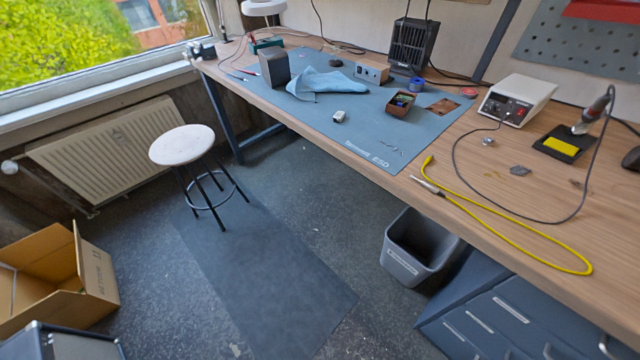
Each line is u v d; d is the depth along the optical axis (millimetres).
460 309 710
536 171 559
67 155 1352
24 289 1128
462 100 791
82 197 1628
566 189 518
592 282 386
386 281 1246
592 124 559
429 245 1237
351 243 1407
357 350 1049
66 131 1353
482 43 836
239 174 1868
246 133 2251
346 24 1207
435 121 717
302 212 1581
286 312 1166
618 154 583
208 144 1157
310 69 989
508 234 452
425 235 1222
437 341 948
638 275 390
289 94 888
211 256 1394
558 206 489
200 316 1179
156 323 1168
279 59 847
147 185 1839
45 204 1504
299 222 1528
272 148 2071
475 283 648
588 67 670
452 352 902
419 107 776
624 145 604
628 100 661
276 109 822
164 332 1139
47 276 1260
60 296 962
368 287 1230
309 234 1464
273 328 1122
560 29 670
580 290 379
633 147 597
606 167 556
